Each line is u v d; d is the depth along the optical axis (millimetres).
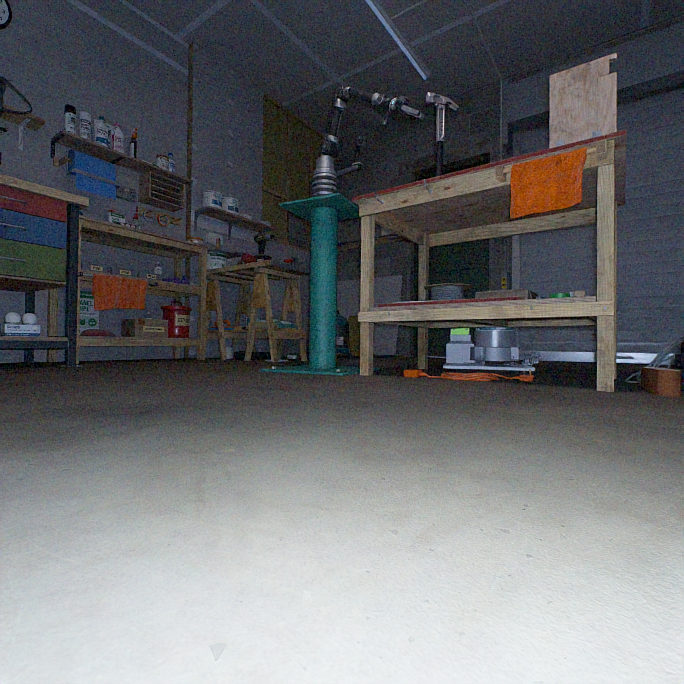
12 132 2425
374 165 4628
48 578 233
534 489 386
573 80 1316
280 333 2907
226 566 247
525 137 3654
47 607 208
